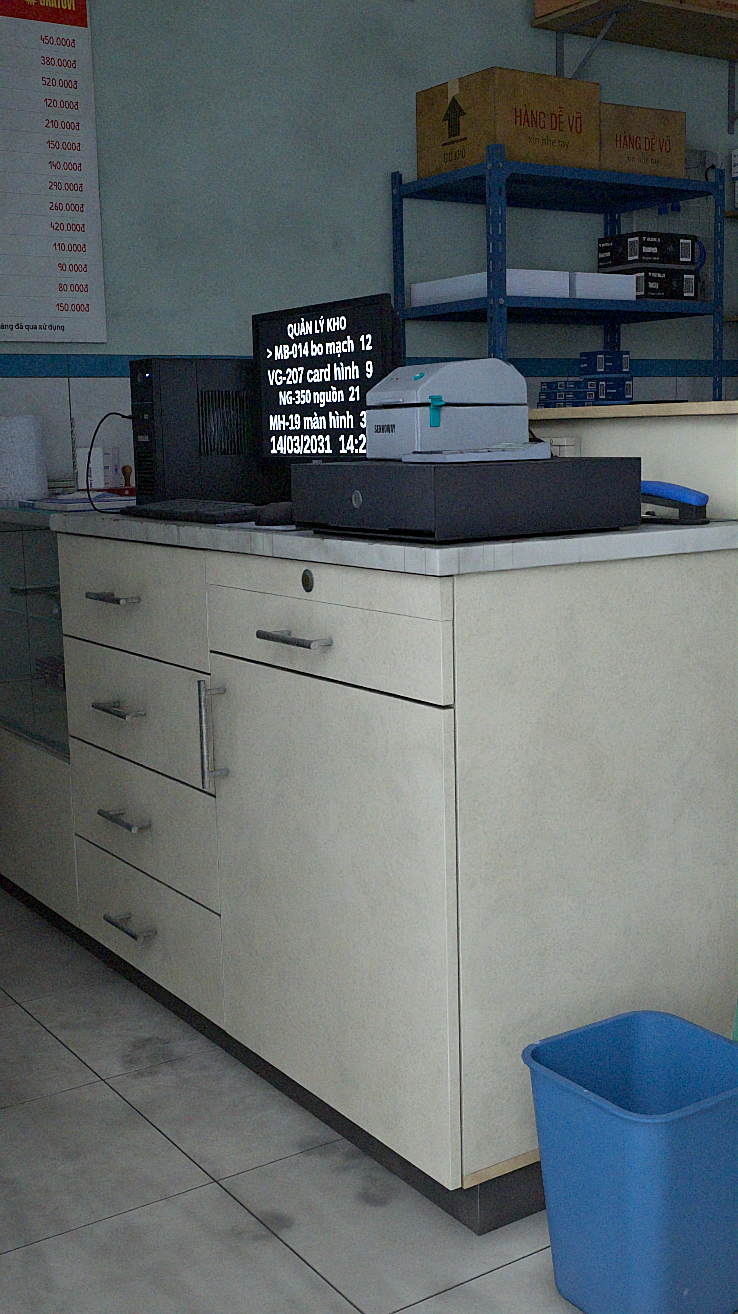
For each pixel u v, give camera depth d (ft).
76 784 9.118
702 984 6.723
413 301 14.407
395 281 14.351
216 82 13.103
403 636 5.880
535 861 6.061
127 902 8.623
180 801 7.846
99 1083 7.727
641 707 6.299
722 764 6.625
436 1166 6.094
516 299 13.225
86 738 8.894
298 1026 6.988
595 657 6.116
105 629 8.463
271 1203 6.481
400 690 5.940
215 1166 6.820
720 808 6.652
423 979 6.025
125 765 8.428
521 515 5.921
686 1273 5.366
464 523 5.765
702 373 16.887
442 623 5.658
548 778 6.048
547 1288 5.790
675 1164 5.210
